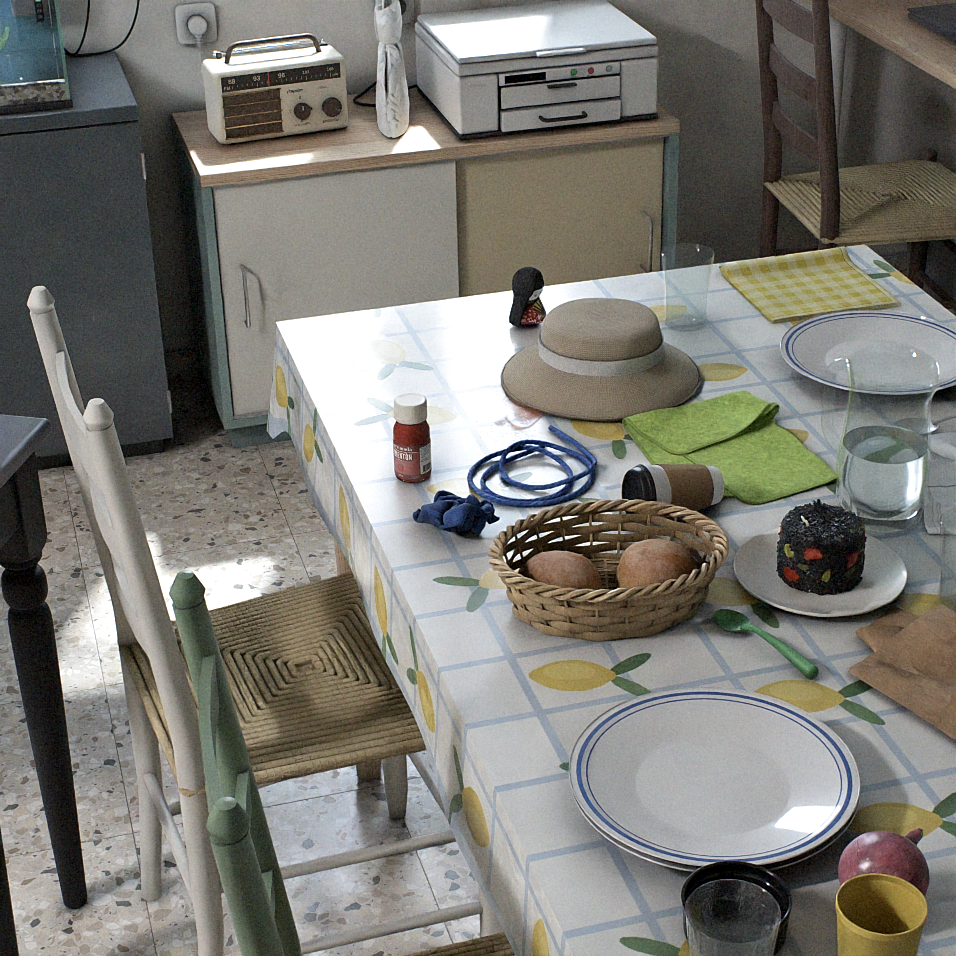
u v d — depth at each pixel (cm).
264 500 372.1
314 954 259.9
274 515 366.8
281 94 369.3
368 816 285.8
